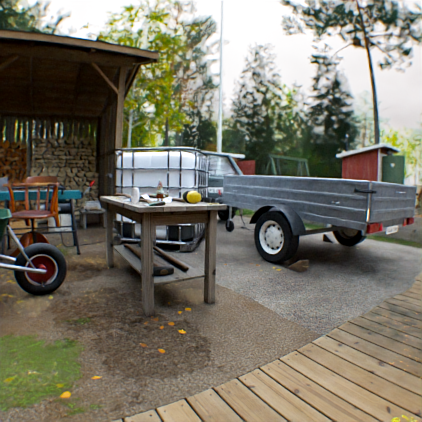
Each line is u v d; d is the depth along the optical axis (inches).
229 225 177.00
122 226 124.41
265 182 118.58
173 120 702.16
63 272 69.22
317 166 535.83
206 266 68.76
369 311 61.65
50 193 107.51
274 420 30.47
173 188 118.87
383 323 54.94
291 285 82.25
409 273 88.95
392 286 77.33
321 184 93.91
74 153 205.80
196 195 67.05
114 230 162.35
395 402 30.59
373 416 28.91
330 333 52.87
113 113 180.51
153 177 120.69
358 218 81.90
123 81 156.41
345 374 38.99
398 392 32.53
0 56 136.70
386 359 41.44
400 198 91.89
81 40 124.36
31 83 167.89
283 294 75.15
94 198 206.12
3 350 39.64
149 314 60.25
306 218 100.26
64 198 111.00
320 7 439.73
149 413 31.37
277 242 104.89
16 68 151.77
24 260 61.82
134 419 29.97
